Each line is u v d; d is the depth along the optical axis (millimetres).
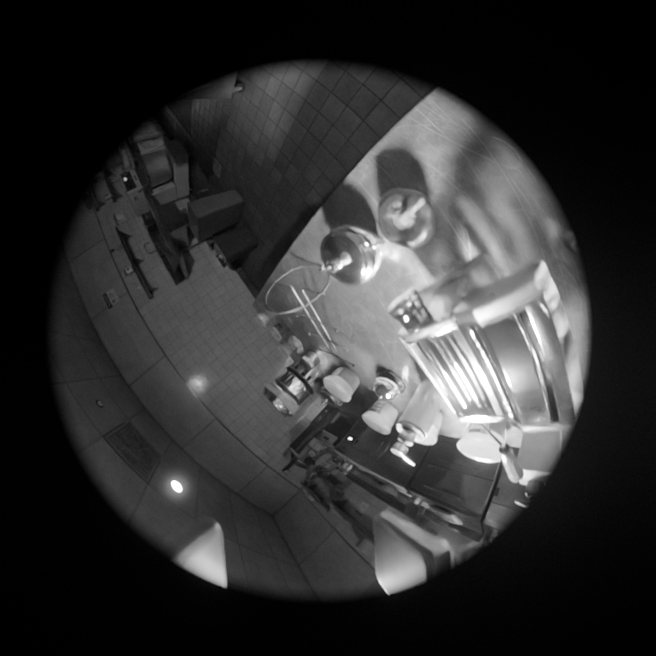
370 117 650
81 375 1058
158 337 2244
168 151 1642
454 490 1003
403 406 565
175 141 1674
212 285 2764
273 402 756
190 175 2319
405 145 171
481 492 842
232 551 1075
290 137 1008
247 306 3013
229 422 2571
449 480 1106
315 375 852
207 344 2614
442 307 207
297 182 1282
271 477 2683
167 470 1438
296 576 1220
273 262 2282
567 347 84
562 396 93
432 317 209
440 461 1318
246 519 1836
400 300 233
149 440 1556
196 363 2491
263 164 1340
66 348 986
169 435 2073
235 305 2916
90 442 753
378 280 361
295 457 2338
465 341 174
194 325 2551
